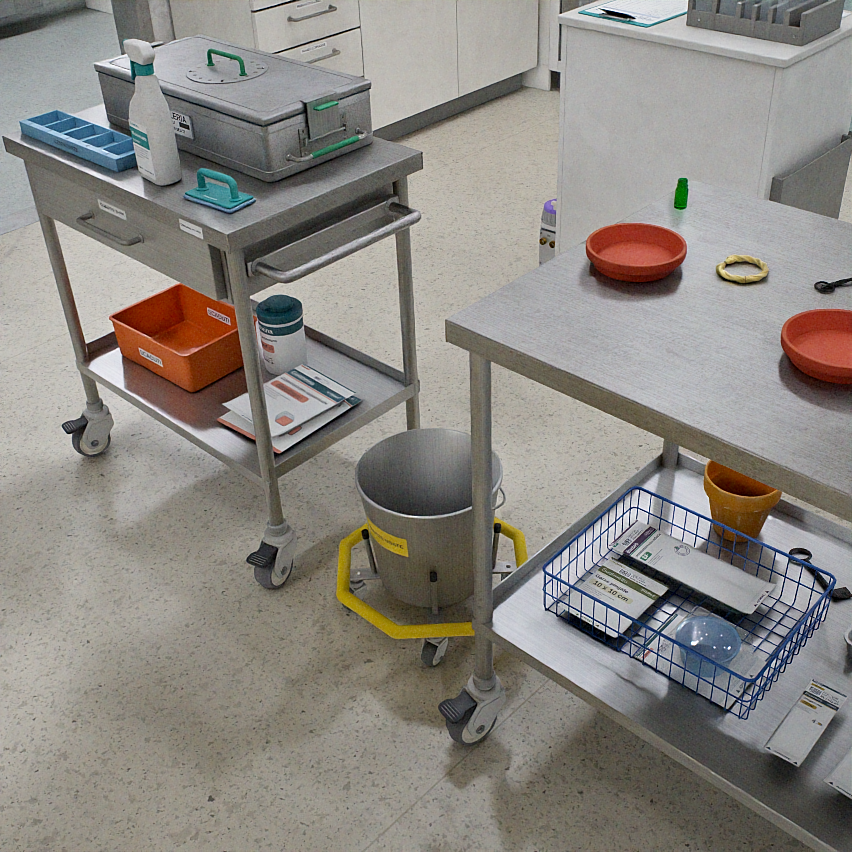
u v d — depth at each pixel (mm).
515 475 2692
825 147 2821
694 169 2766
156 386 2576
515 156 4434
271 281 2102
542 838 1858
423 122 4741
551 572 1967
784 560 1969
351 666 2197
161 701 2141
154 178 2078
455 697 2120
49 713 2127
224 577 2429
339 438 2366
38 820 1927
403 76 4428
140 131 2041
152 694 2157
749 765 1609
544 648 1816
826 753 1621
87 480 2745
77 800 1959
